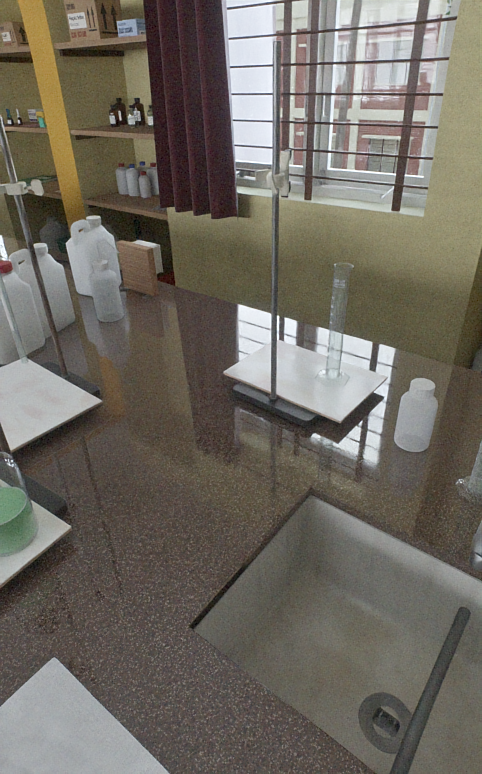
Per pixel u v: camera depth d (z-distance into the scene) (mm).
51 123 3341
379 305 2411
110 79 3386
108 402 1037
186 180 2703
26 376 1081
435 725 700
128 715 525
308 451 883
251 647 798
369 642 804
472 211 1971
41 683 555
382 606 835
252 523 745
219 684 550
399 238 2204
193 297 1524
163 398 1044
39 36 3044
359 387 1007
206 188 2659
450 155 1931
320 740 501
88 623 617
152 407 1016
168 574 674
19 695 545
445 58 1811
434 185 2016
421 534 721
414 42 1859
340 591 879
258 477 829
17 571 654
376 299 2407
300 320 2757
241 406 1010
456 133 1883
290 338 1268
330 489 802
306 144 2309
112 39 2718
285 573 848
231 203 2624
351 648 798
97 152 3485
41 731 514
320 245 2467
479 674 750
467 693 733
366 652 791
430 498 780
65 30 3045
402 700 729
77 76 3195
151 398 1045
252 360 1116
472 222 1989
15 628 613
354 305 2498
